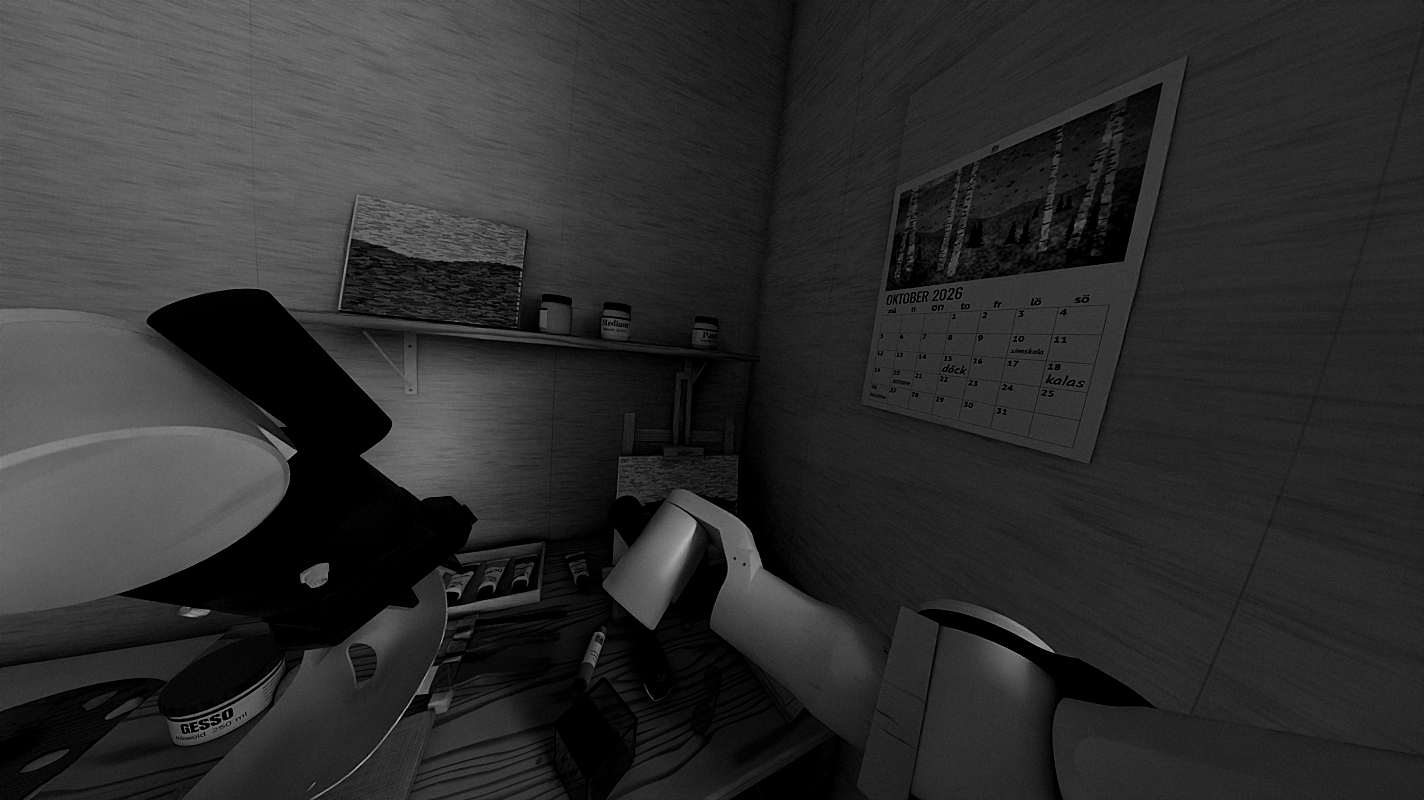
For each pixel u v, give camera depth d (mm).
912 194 494
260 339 118
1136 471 274
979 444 396
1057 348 327
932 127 471
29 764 345
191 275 472
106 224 426
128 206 432
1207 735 103
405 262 557
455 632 514
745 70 809
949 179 441
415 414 635
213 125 456
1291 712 197
